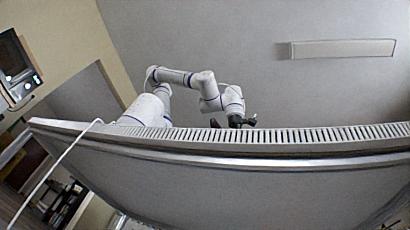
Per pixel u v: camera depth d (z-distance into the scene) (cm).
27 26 116.6
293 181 43.2
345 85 177.5
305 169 31.3
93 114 359.3
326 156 31.8
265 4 154.2
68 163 99.5
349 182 38.4
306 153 33.0
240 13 166.0
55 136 62.3
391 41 126.2
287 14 153.9
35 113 376.9
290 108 218.5
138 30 206.0
